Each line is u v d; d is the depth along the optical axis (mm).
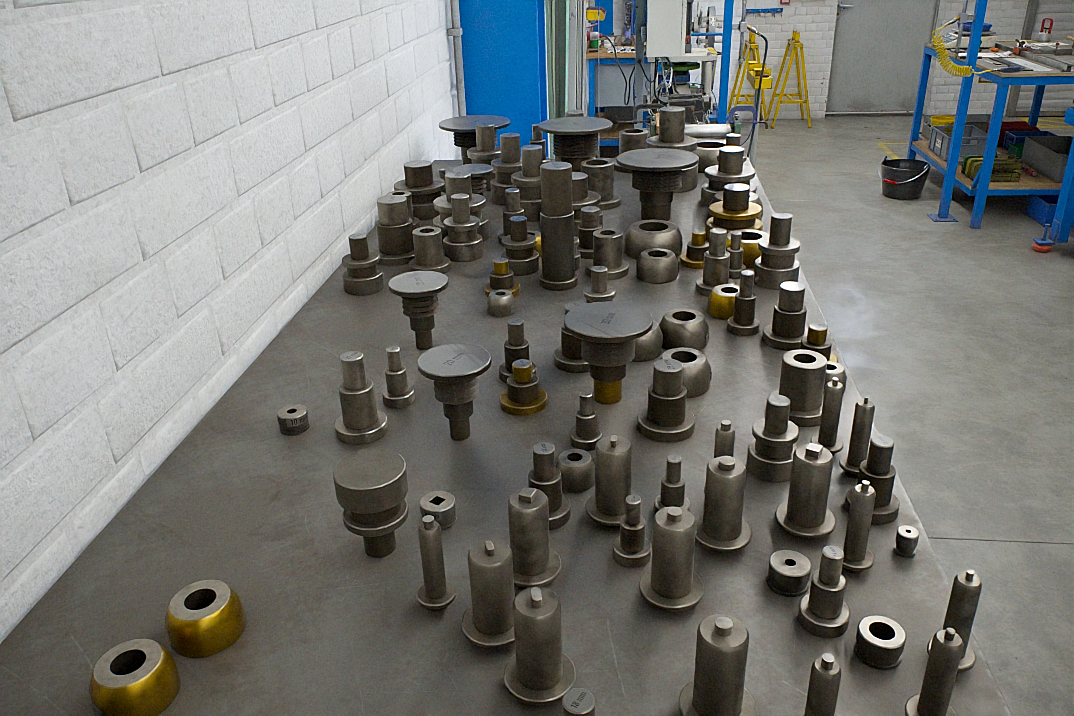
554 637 529
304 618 625
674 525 592
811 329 929
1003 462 3110
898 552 662
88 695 568
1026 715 2124
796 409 842
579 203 1372
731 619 510
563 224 1144
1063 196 4912
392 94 1614
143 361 809
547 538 635
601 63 7030
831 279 4764
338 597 644
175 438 863
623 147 1741
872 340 4053
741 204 1312
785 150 7520
